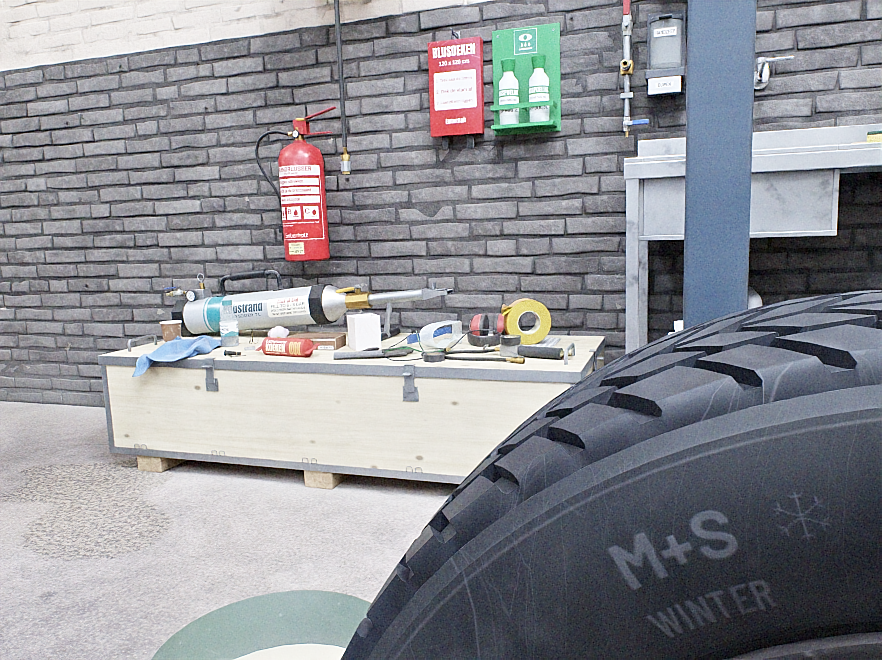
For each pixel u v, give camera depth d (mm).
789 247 2116
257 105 2621
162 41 2713
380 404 1923
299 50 2536
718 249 463
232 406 2084
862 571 251
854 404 248
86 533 1784
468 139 2351
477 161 2385
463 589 305
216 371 2084
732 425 263
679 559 268
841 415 248
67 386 3142
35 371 3193
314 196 2440
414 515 1821
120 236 2920
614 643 286
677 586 271
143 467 2238
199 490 2054
